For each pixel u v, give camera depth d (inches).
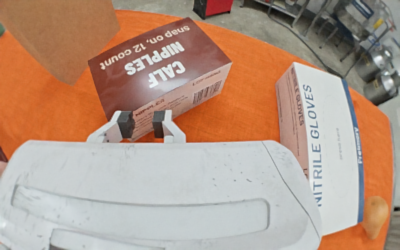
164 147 3.52
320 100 7.49
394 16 36.62
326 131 6.92
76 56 8.27
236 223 2.41
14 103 8.19
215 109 9.52
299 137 7.33
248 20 64.95
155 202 2.54
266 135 9.31
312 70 8.14
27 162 2.64
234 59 10.90
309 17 73.93
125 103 5.98
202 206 2.64
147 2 64.15
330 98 7.65
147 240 2.02
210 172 3.09
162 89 6.31
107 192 2.55
